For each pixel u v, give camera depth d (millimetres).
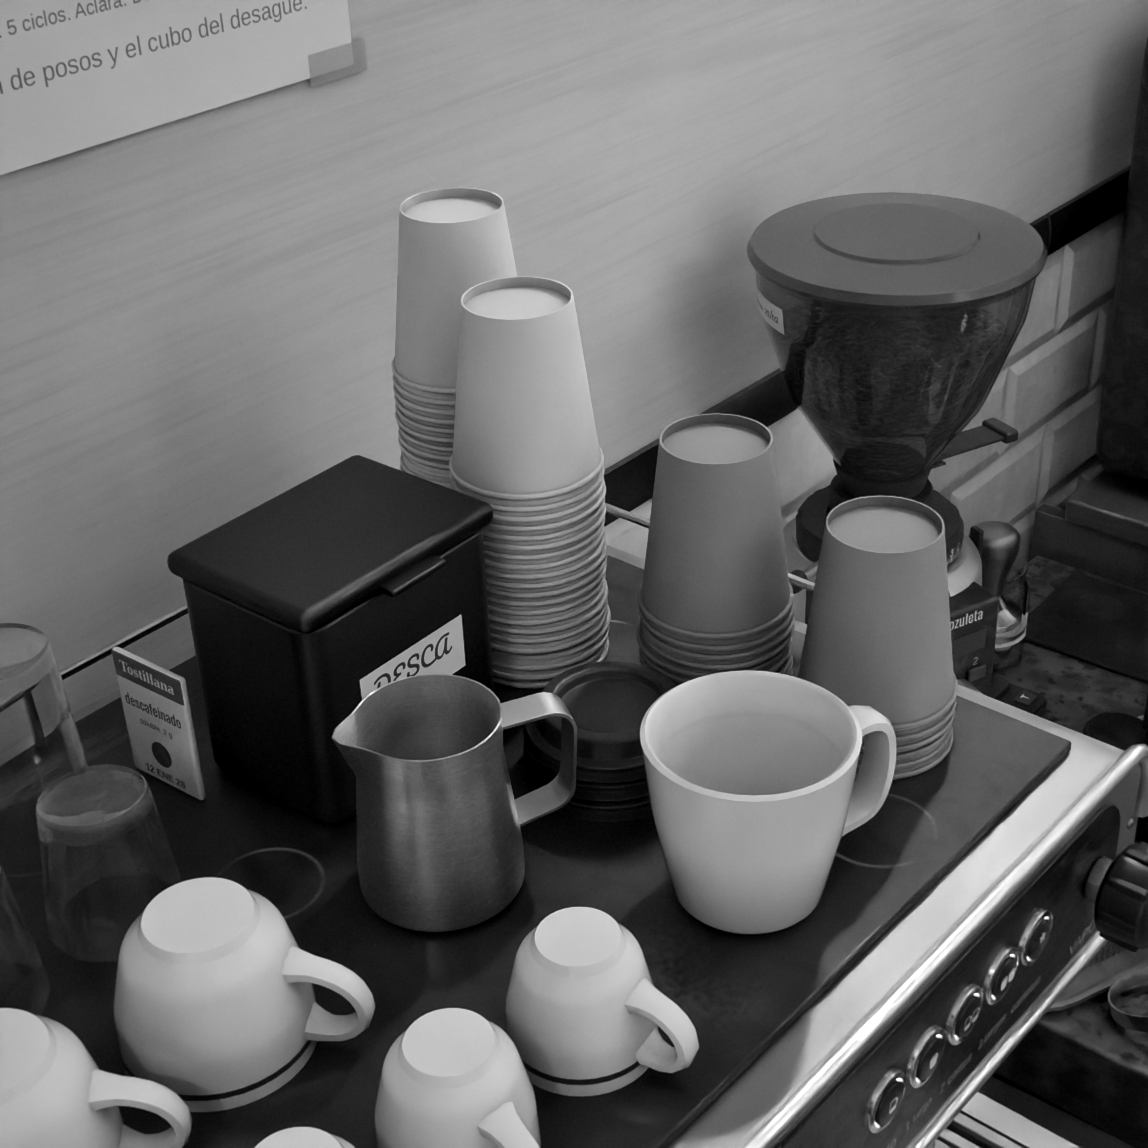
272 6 989
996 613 1372
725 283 1411
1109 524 1938
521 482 887
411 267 941
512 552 908
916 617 833
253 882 823
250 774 874
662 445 869
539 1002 694
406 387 975
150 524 1042
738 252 1411
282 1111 705
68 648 1025
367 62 1057
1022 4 1632
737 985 754
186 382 1029
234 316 1041
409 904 780
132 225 967
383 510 863
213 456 1062
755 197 1405
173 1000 687
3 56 875
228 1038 693
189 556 832
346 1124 698
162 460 1034
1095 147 1841
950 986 799
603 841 839
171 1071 698
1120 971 1419
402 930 791
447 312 941
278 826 857
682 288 1369
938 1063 819
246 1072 702
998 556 1479
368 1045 733
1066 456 2036
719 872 752
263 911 715
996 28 1609
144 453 1022
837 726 779
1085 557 1981
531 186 1201
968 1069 854
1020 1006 883
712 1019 738
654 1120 694
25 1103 634
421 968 770
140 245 975
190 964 689
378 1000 755
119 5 915
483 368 868
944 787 864
